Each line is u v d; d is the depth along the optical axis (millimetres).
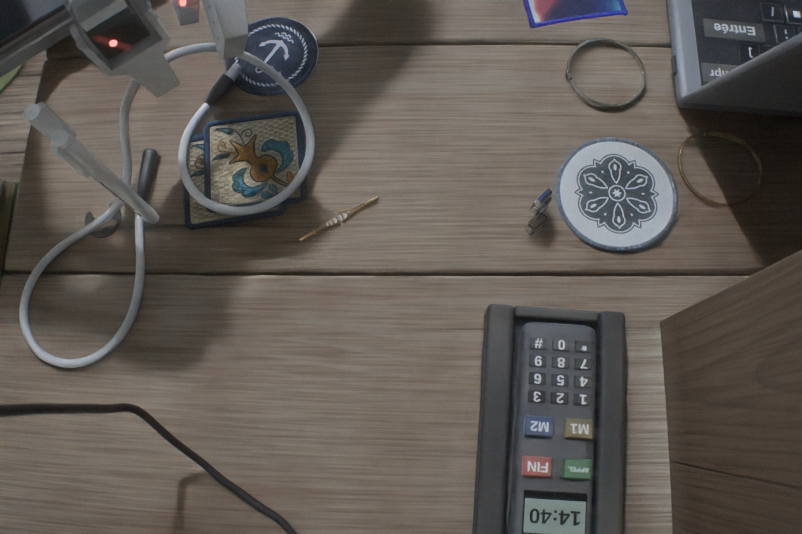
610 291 441
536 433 377
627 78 484
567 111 478
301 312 447
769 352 287
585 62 489
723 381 334
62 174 485
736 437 316
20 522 417
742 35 470
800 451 257
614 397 394
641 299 438
